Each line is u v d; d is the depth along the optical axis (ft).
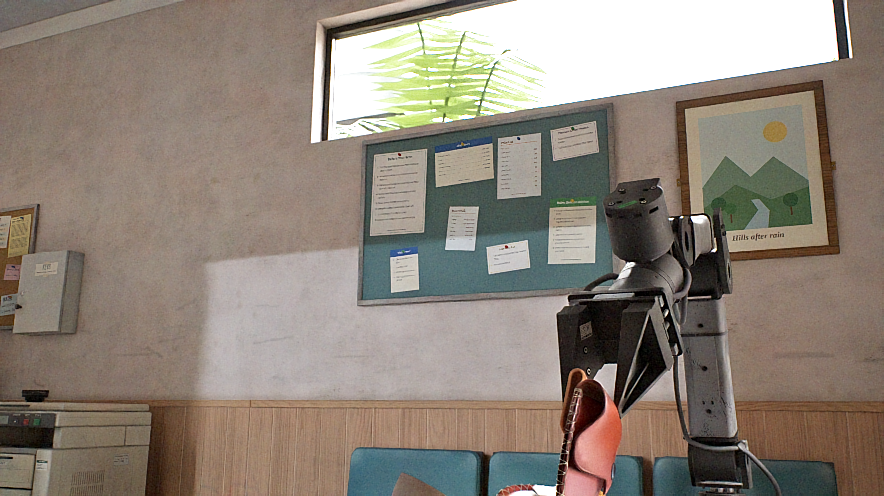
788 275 6.899
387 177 8.799
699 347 3.505
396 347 8.378
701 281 3.481
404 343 8.347
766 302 6.931
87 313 10.400
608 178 7.720
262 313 9.204
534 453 7.275
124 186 10.577
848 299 6.665
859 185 6.803
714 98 7.412
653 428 7.093
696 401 3.520
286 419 8.744
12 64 12.126
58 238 10.920
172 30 10.781
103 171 10.805
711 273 3.455
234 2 10.390
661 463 6.761
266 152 9.657
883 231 6.655
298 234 9.210
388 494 7.697
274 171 9.546
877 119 6.846
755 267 7.026
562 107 8.118
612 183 7.673
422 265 8.396
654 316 2.260
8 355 10.879
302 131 9.486
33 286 10.510
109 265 10.404
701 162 7.376
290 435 8.681
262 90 9.882
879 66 6.923
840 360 6.600
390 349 8.403
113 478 8.660
